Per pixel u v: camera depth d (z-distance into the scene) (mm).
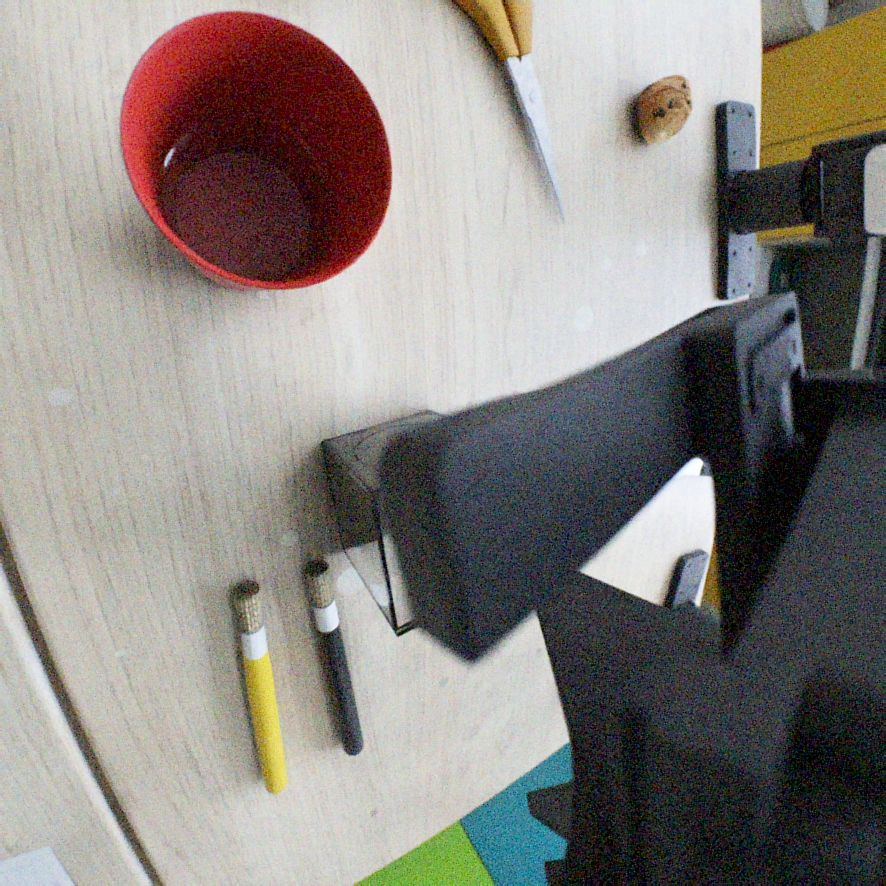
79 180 154
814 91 1142
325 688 255
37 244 152
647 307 338
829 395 63
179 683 210
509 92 238
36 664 177
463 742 334
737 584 55
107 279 165
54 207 152
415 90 211
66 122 148
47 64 141
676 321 364
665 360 51
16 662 171
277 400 208
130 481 183
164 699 207
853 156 250
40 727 180
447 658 302
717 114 342
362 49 195
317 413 219
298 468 220
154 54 86
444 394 255
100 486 177
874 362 1209
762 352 57
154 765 210
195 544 201
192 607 206
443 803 341
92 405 171
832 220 288
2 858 178
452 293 245
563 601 129
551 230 273
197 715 217
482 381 268
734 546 54
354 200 138
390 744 293
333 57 104
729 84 348
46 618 175
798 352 73
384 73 202
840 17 1369
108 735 196
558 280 284
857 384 59
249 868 255
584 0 253
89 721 190
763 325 58
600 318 312
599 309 309
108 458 177
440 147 224
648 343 52
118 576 187
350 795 285
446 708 314
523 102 234
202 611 209
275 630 231
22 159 144
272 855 262
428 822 337
